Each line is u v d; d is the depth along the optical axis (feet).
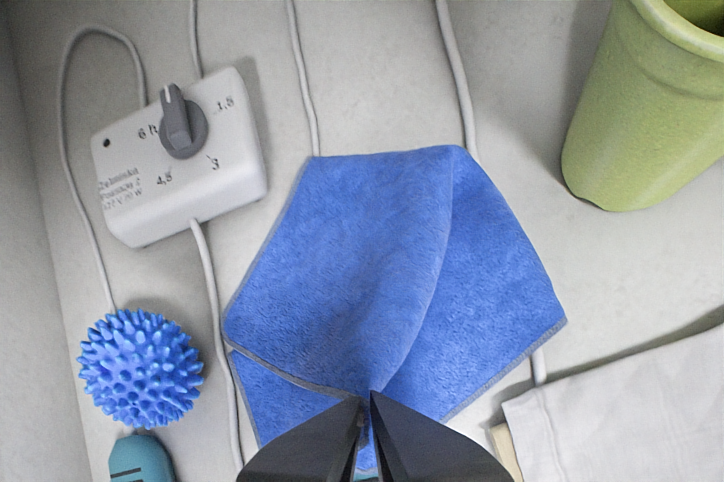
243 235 0.748
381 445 0.372
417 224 0.572
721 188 0.567
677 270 0.580
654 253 0.587
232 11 0.752
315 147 0.700
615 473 0.580
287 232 0.719
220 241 0.760
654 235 0.587
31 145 0.871
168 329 0.631
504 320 0.600
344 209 0.667
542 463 0.592
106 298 0.811
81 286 0.840
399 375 0.638
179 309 0.783
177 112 0.622
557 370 0.619
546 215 0.622
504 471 0.234
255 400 0.734
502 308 0.597
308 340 0.638
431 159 0.588
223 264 0.759
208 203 0.704
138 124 0.698
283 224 0.721
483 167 0.644
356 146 0.695
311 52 0.714
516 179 0.632
